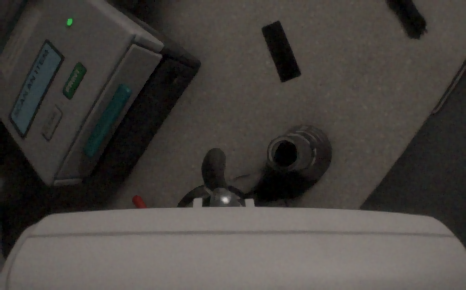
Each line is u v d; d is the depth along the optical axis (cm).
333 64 41.5
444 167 112.3
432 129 114.2
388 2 38.7
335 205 41.4
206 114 47.7
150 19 51.4
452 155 111.2
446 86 36.3
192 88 48.5
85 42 35.7
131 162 50.4
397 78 38.6
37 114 38.6
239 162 45.9
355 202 40.5
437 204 113.1
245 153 45.7
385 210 120.6
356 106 40.5
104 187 54.2
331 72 41.6
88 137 38.8
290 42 43.5
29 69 39.5
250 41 45.5
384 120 39.2
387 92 39.1
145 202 51.3
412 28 37.6
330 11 41.5
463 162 109.4
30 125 38.9
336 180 41.4
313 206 42.4
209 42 47.6
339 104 41.3
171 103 48.2
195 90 48.4
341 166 41.2
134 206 52.0
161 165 50.3
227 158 46.6
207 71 47.7
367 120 40.0
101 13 35.0
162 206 50.2
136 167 51.9
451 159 111.3
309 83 42.6
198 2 48.3
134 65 37.0
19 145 40.0
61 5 37.6
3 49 42.1
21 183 56.4
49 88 37.8
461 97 109.6
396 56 38.5
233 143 46.3
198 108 48.2
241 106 45.9
